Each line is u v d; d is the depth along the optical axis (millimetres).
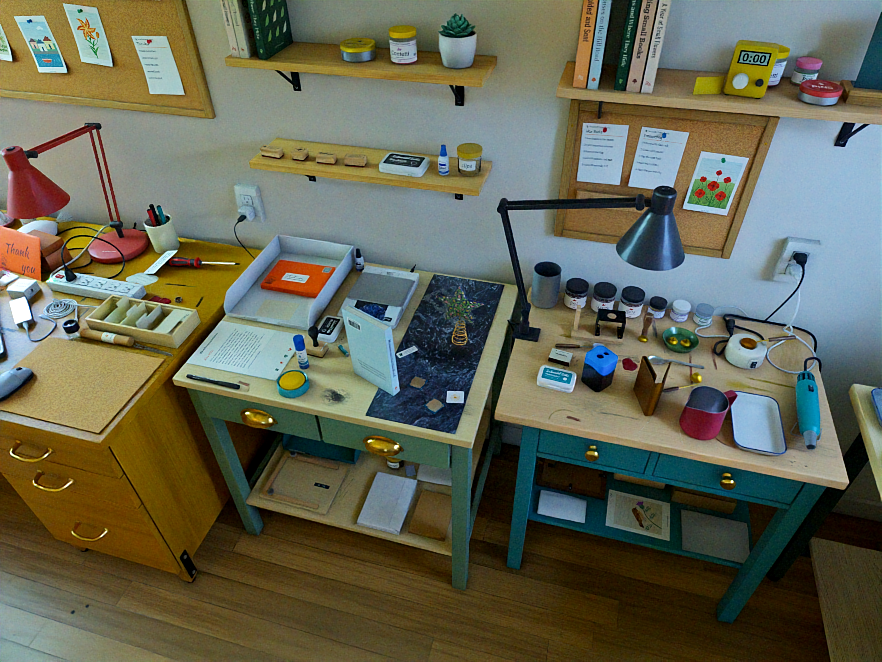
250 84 1623
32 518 2067
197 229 2019
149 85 1691
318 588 1869
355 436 1464
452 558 1747
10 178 1511
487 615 1800
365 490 1900
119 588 1878
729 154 1393
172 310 1658
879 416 1320
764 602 1818
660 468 1429
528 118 1478
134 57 1653
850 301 1555
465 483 1490
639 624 1774
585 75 1222
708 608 1807
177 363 1580
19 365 1548
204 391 1517
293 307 1706
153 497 1609
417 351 1569
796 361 1526
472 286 1776
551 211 1622
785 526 1438
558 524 1763
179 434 1674
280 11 1424
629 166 1474
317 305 1650
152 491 1601
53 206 1557
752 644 1728
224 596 1854
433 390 1464
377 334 1343
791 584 1858
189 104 1701
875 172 1344
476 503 1880
